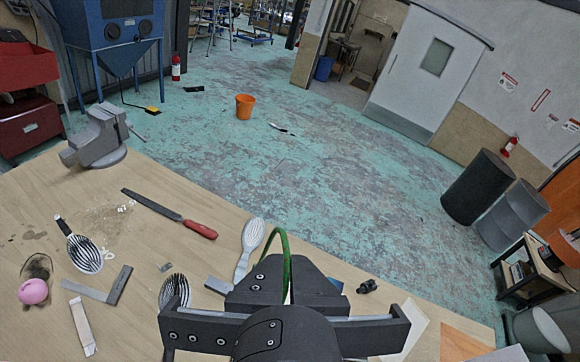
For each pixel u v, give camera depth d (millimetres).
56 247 449
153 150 2064
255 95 3569
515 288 1602
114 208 584
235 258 589
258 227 650
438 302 1659
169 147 2154
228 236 630
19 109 1364
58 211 514
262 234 631
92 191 597
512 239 2167
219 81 3659
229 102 3164
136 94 2745
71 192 569
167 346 116
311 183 2323
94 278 440
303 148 2765
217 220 658
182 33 3069
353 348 119
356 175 2653
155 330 414
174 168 1972
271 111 3280
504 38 2426
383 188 2615
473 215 2417
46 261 417
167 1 2609
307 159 2616
